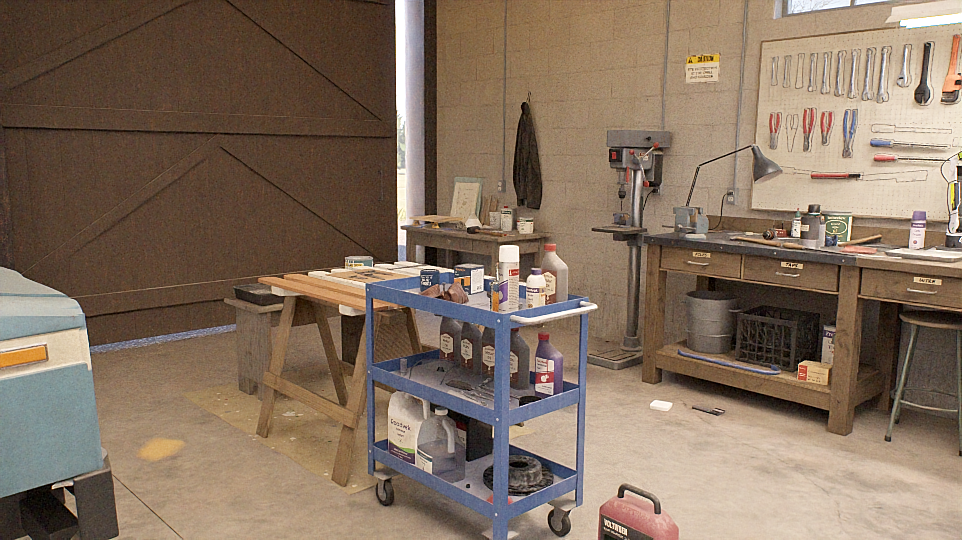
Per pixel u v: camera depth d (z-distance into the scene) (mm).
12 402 1524
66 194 5030
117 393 4346
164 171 5443
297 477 3250
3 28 4691
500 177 6332
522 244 5815
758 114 4632
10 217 4547
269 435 3720
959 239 3749
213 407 4115
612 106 5438
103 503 1646
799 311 4377
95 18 5028
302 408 4110
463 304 2483
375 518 2895
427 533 2785
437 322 6193
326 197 6378
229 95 5705
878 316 4271
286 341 3688
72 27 4943
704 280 4904
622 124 5390
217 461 3412
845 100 4260
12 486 1537
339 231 6505
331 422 3903
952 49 3840
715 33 4812
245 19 5722
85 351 1610
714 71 4838
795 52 4435
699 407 4138
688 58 4962
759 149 4308
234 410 4072
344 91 6354
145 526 2827
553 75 5807
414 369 3038
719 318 4432
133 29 5194
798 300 4592
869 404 4274
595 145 5581
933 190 3989
